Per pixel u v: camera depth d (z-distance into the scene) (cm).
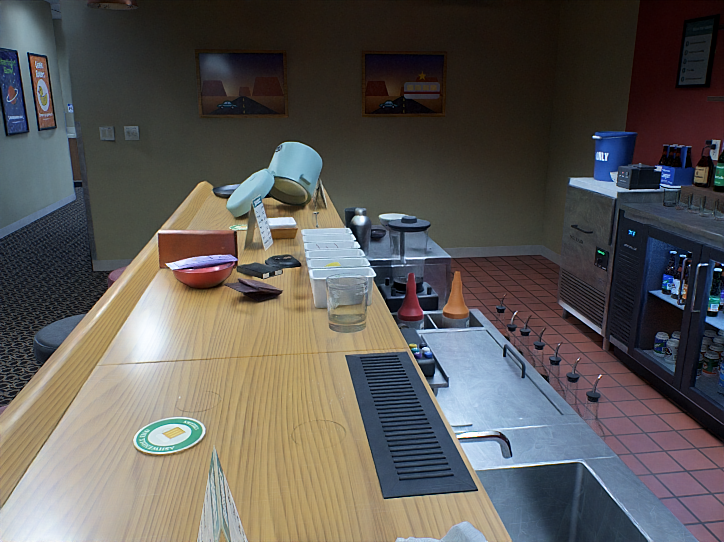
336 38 524.1
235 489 70.9
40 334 200.0
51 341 194.0
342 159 552.7
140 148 526.4
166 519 65.9
